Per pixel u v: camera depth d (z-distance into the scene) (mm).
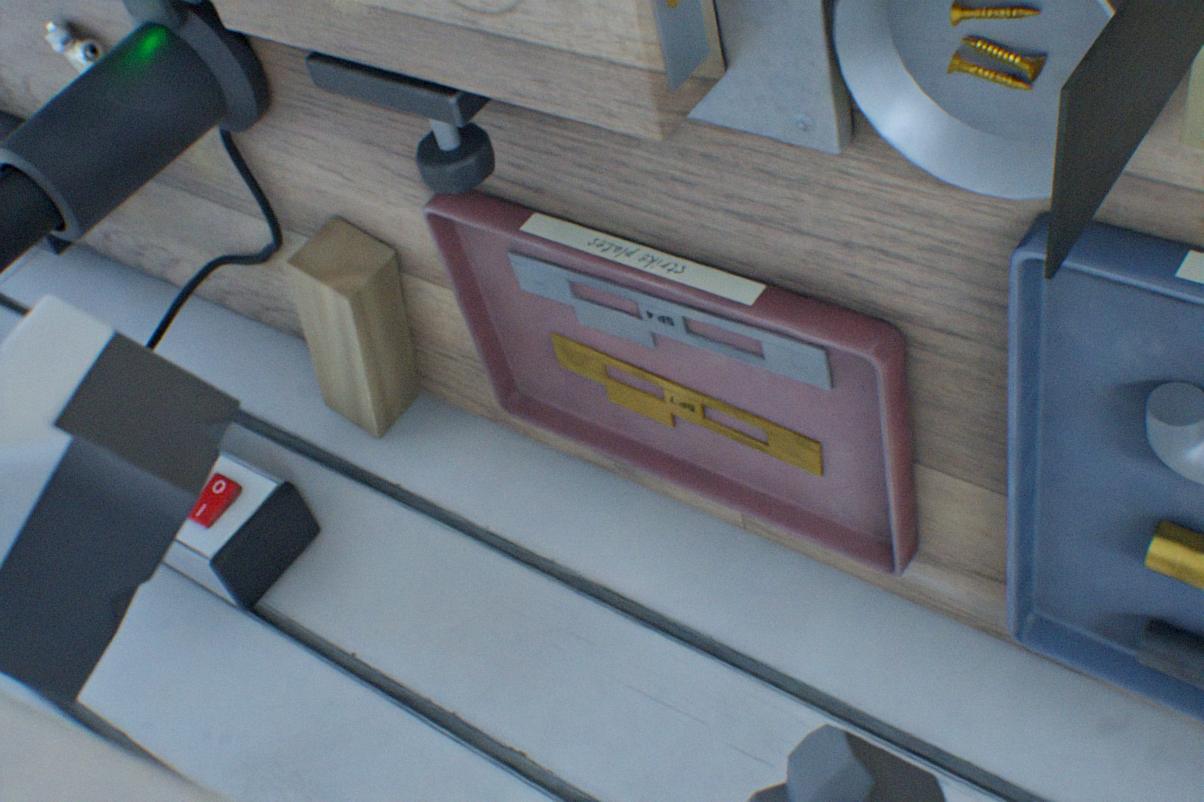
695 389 645
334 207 742
